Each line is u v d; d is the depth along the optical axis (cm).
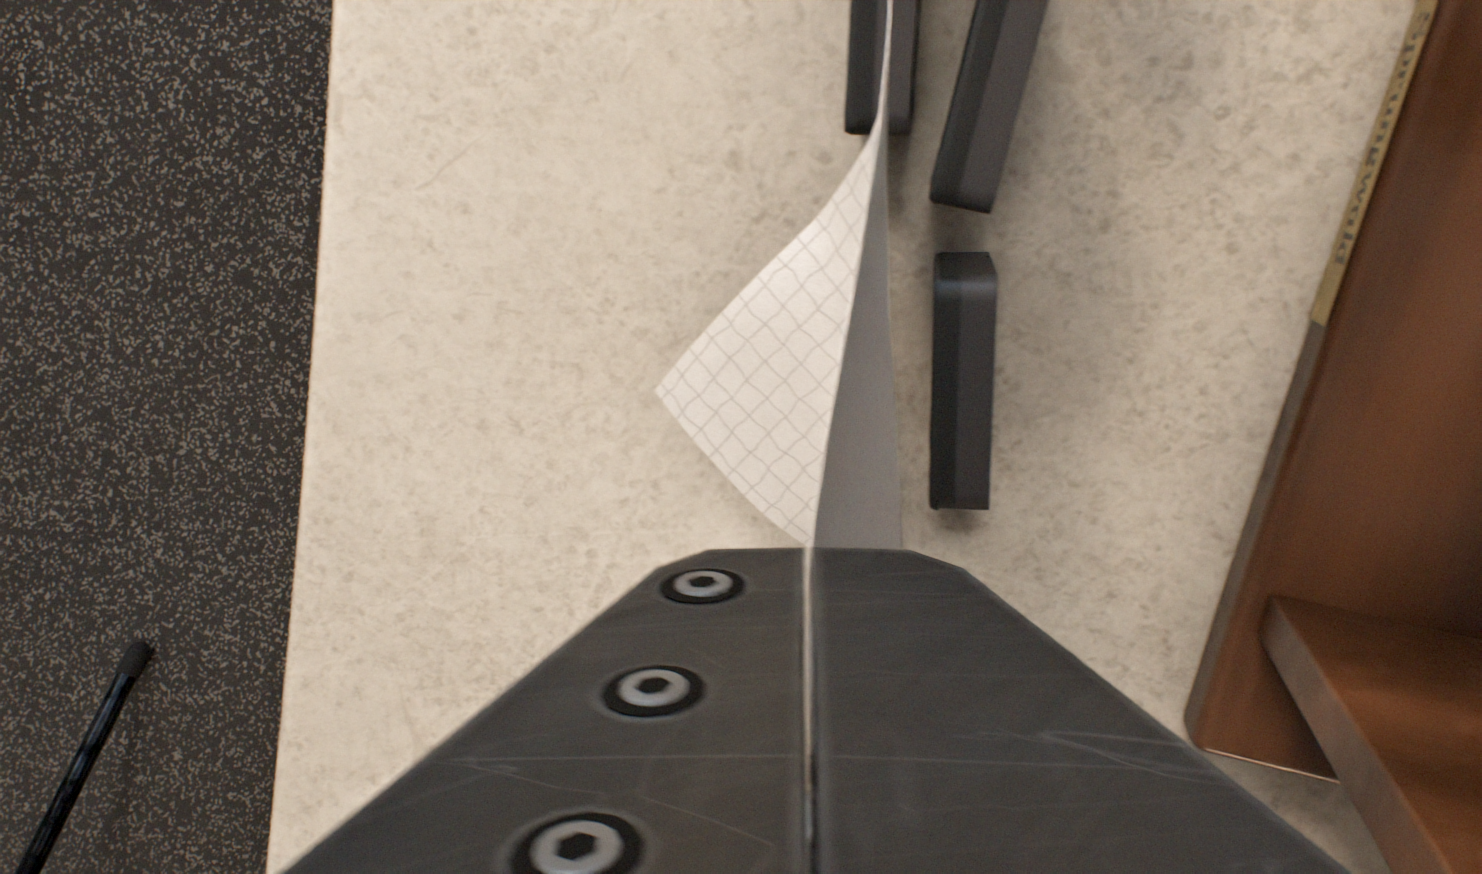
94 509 119.3
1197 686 26.9
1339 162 24.3
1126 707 9.4
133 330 113.6
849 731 9.0
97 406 116.2
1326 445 24.4
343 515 29.7
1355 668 22.2
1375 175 23.2
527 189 26.9
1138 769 8.6
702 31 25.4
